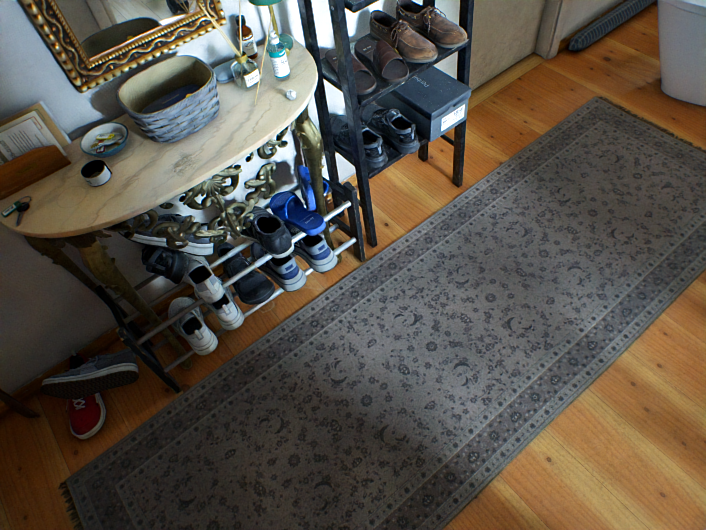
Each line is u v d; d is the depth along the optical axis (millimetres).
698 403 1482
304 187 1551
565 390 1532
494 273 1790
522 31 2306
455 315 1710
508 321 1680
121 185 1140
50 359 1652
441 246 1877
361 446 1494
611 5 2543
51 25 1061
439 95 1639
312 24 1350
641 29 2530
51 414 1641
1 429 1627
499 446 1458
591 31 2429
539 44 2434
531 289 1742
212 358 1704
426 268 1827
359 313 1748
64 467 1540
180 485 1475
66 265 1399
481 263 1819
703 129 2104
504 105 2298
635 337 1610
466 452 1457
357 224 1697
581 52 2468
